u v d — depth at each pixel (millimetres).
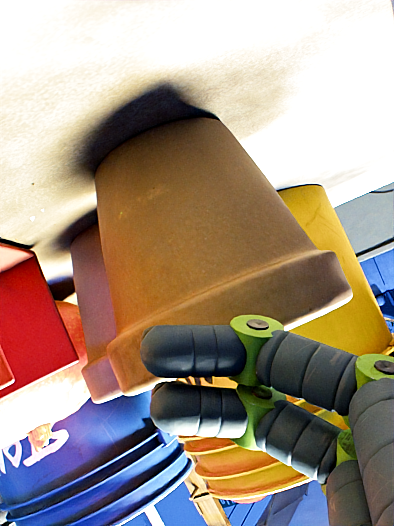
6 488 543
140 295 197
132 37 127
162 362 129
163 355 129
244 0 133
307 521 3346
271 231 207
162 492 591
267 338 137
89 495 541
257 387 147
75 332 383
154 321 188
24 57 110
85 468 541
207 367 135
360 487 123
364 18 174
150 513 2061
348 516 116
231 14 138
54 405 379
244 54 169
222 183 200
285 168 373
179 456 636
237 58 170
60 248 305
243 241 198
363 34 189
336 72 221
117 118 174
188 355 131
